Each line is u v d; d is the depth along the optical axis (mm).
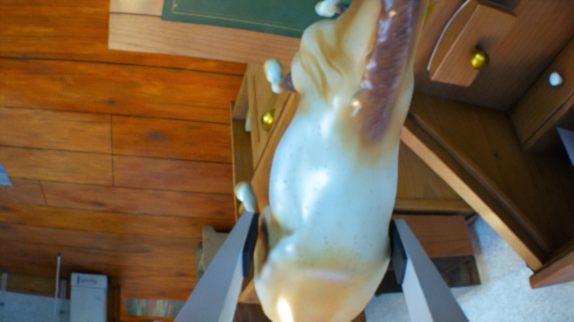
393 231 168
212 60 1512
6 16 1182
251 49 495
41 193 2111
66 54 1380
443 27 486
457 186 528
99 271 3108
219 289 125
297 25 471
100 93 1570
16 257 2814
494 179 541
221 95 1670
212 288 125
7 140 1713
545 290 729
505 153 579
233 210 2455
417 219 841
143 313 4158
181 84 1593
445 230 847
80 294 2974
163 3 424
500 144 586
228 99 1693
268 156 1183
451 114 584
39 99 1539
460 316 112
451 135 559
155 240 2702
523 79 574
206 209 2416
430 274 135
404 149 934
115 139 1816
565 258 448
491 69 553
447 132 560
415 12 118
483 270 920
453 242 836
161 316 4289
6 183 1991
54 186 2069
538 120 568
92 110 1643
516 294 807
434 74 511
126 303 3844
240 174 1534
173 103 1675
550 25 482
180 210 2398
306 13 457
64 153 1851
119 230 2545
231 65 1544
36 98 1532
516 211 508
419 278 133
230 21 456
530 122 585
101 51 1399
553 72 537
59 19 1249
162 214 2419
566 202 572
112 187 2133
